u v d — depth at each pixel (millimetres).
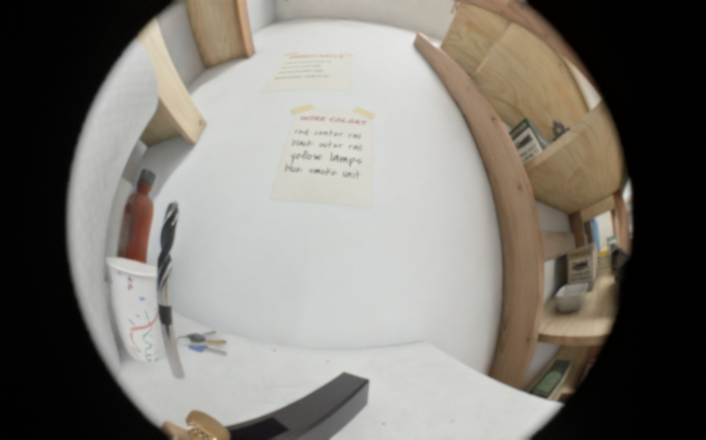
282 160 257
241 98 296
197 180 233
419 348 181
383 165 275
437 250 246
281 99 300
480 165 312
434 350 166
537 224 184
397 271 231
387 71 379
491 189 294
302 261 222
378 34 534
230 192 235
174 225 88
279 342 187
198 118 229
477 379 81
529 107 283
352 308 212
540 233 181
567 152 112
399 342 203
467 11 158
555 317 137
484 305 228
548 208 337
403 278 229
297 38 440
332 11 611
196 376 63
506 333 191
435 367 126
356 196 253
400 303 219
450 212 267
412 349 181
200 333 142
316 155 265
